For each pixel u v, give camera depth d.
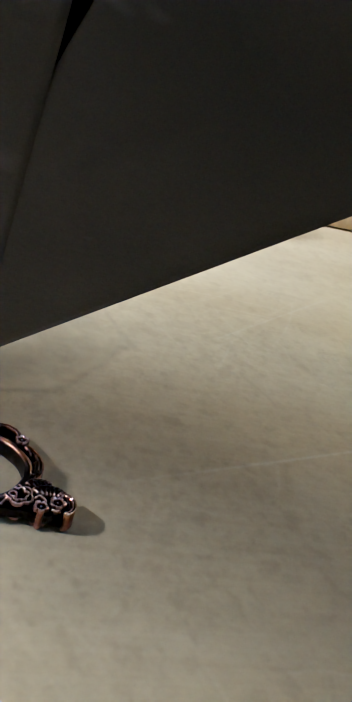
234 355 0.243
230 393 0.218
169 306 0.265
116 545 0.145
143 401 0.199
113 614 0.129
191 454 0.182
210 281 0.302
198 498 0.167
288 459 0.194
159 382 0.211
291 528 0.167
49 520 0.142
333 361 0.264
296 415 0.218
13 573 0.131
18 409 0.177
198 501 0.166
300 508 0.175
